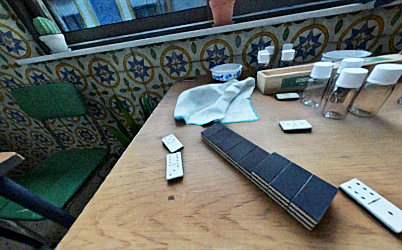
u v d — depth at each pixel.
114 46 0.604
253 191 0.172
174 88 0.540
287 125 0.255
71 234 0.160
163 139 0.271
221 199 0.170
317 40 0.575
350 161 0.188
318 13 0.498
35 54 0.749
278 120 0.284
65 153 0.776
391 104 0.276
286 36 0.573
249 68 0.657
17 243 0.834
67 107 0.637
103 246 0.147
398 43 0.565
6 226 0.930
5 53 0.685
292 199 0.137
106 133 0.974
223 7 0.527
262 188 0.170
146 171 0.221
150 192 0.190
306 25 0.548
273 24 0.552
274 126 0.270
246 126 0.282
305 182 0.150
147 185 0.200
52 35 0.636
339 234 0.129
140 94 0.775
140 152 0.261
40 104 0.645
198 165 0.217
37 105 0.649
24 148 1.134
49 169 0.680
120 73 0.710
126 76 0.717
